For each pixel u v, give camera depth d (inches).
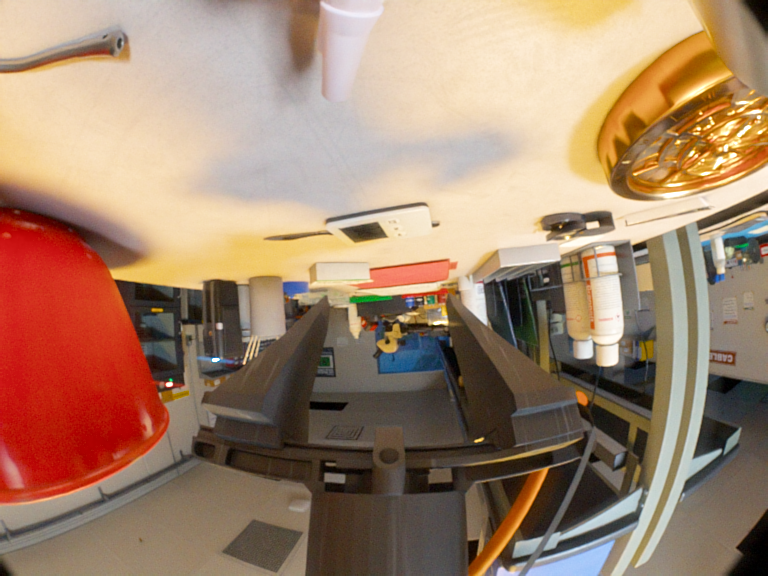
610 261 13.08
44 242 3.16
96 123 2.11
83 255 4.51
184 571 33.08
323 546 2.10
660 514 7.40
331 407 195.68
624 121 2.47
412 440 130.25
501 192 6.32
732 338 39.22
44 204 3.13
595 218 8.24
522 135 3.84
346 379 237.08
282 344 4.29
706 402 55.77
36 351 2.31
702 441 9.92
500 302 31.93
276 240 8.90
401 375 227.88
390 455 2.92
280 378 3.69
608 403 22.35
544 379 3.14
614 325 12.61
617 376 129.57
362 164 4.82
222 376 120.79
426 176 5.44
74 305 3.66
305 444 3.63
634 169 3.62
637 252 18.47
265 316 15.84
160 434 5.08
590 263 14.08
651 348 95.51
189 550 42.36
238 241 8.73
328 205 6.63
